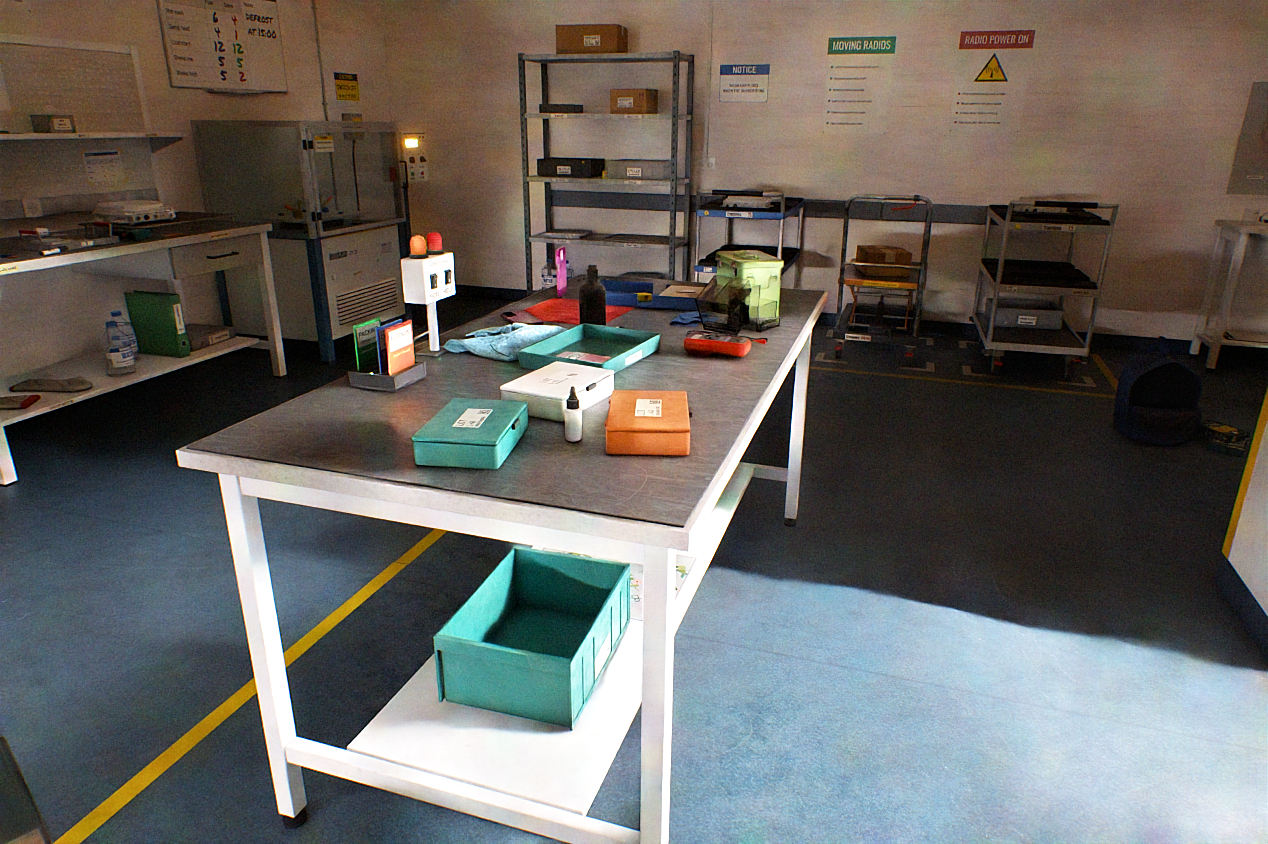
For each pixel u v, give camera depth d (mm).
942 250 5471
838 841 1665
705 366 1872
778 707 2044
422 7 6062
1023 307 5292
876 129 5359
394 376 1664
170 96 4537
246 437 1431
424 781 1530
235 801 1748
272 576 2606
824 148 5500
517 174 6243
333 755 1591
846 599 2510
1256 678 2169
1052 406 4248
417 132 5428
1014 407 4227
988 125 5151
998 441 3772
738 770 1844
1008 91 5059
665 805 1363
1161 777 1836
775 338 2120
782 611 2445
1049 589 2575
